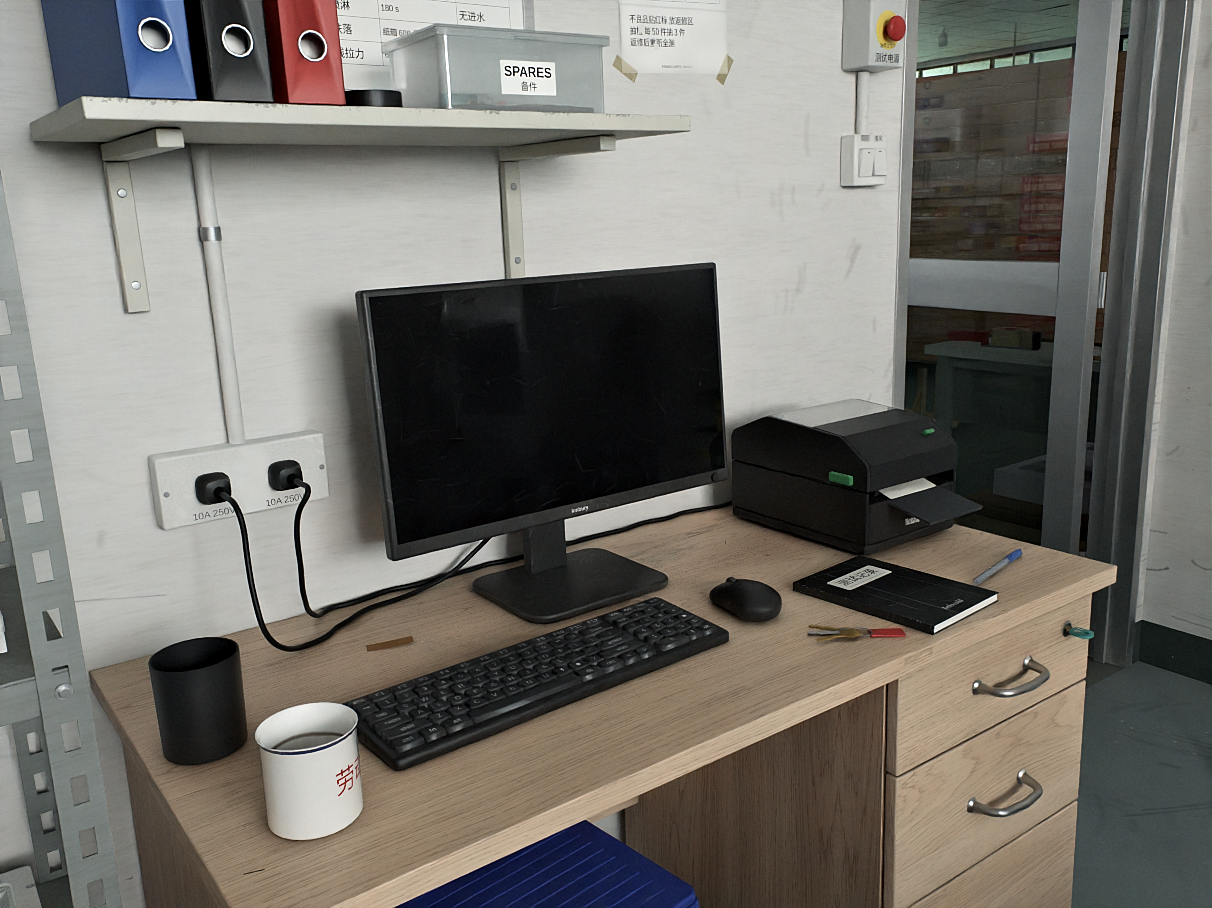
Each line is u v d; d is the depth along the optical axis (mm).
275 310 1280
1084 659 1461
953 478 1576
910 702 1228
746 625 1272
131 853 1289
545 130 1135
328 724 928
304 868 833
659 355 1424
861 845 1302
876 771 1260
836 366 1912
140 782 1171
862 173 1810
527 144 1368
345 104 979
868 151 1802
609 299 1365
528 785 938
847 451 1474
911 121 1914
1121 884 1933
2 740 1181
